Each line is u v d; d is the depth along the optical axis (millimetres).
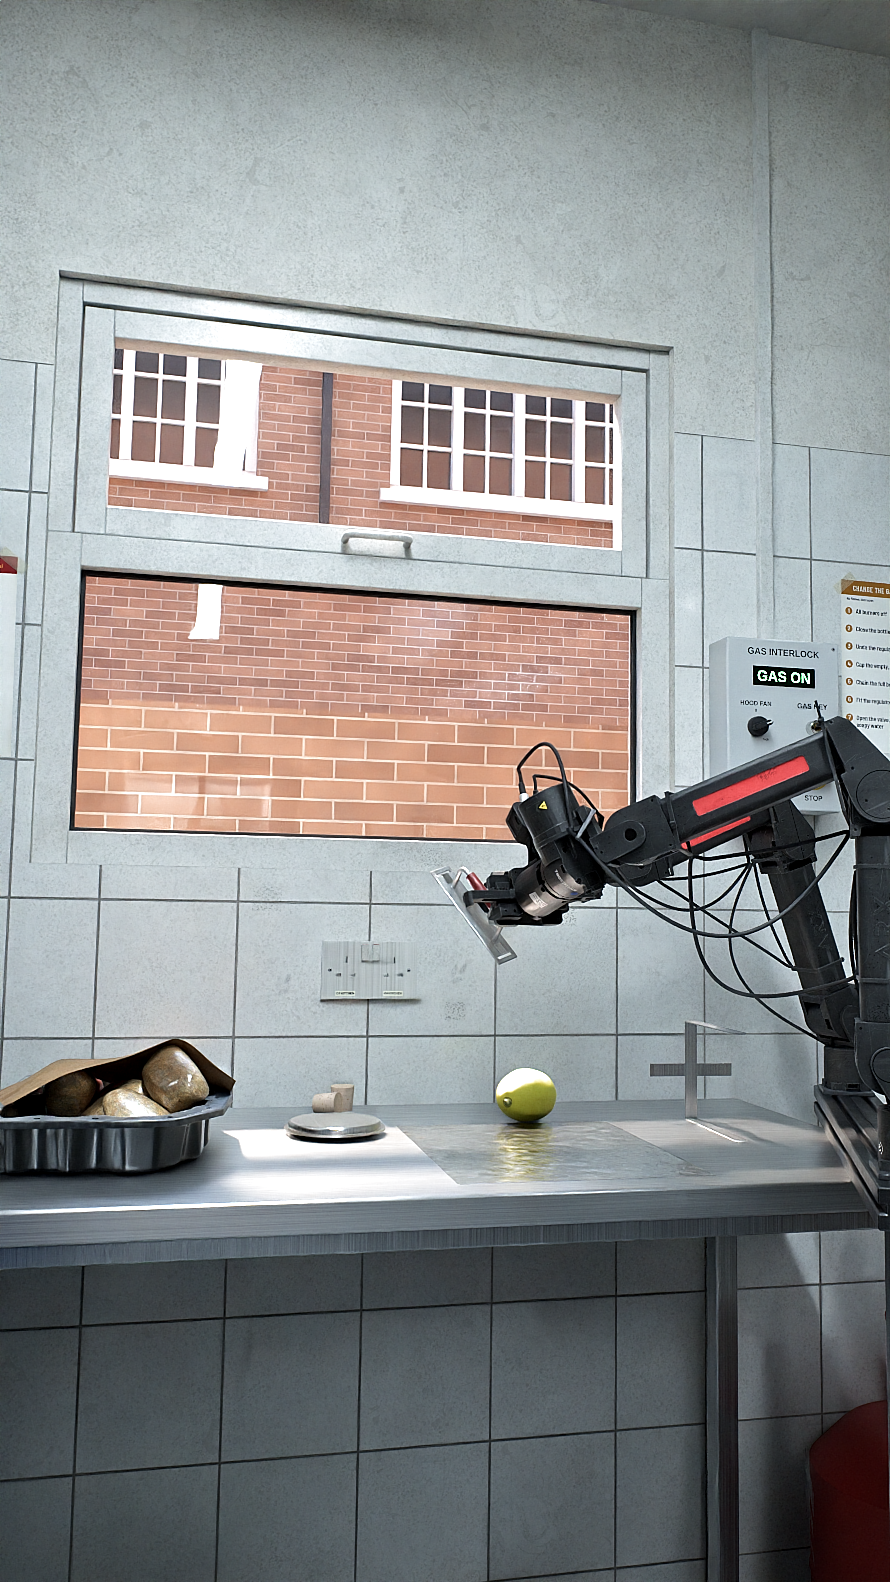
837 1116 1562
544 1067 1924
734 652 1988
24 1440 1709
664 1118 1770
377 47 2022
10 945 1765
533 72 2081
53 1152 1326
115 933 1799
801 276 2161
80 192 1890
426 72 2037
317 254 1966
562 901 1360
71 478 1866
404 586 1969
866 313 2184
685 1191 1331
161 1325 1763
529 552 2029
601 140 2098
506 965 1926
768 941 2029
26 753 1794
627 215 2096
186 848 1854
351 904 1880
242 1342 1786
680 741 2027
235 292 1932
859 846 1237
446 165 2030
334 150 1988
